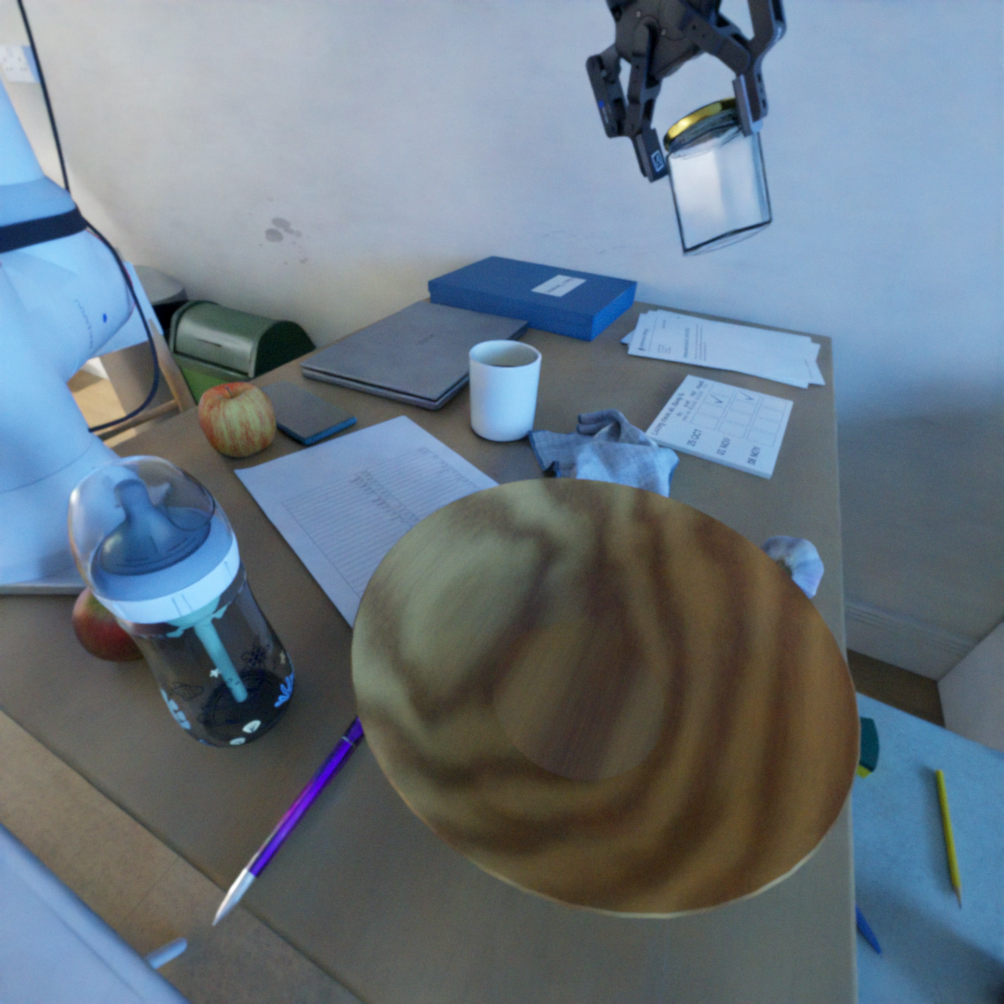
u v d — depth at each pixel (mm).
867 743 596
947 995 444
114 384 1587
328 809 287
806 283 913
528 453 584
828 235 861
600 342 862
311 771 303
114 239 1735
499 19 902
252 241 1456
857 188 811
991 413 893
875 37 713
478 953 241
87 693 336
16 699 330
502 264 1063
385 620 307
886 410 966
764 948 246
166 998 206
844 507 1105
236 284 1584
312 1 1026
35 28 1385
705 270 975
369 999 228
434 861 270
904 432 972
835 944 248
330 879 262
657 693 346
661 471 511
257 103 1208
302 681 349
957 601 1105
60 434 383
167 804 286
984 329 835
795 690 289
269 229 1404
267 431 551
